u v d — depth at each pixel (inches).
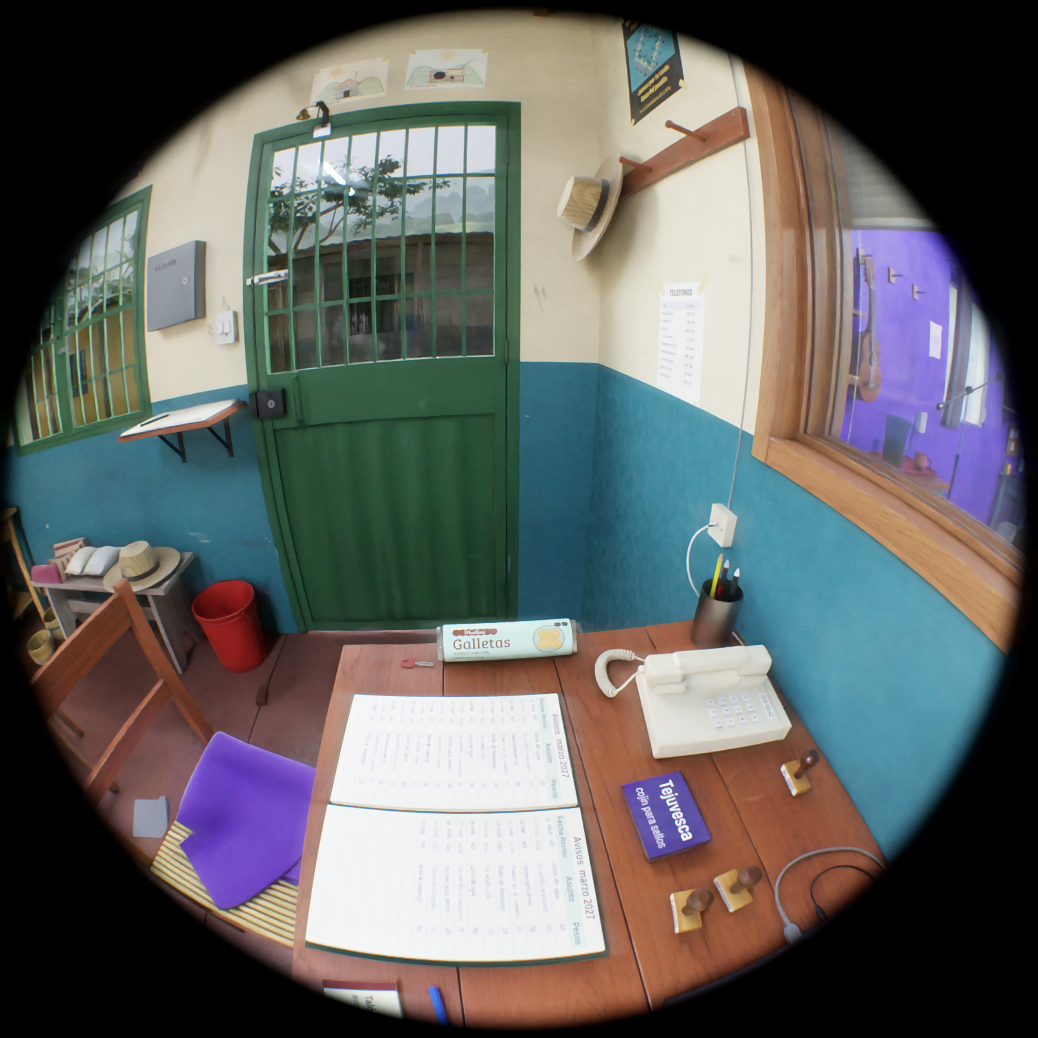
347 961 9.97
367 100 39.64
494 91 41.40
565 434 64.13
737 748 20.36
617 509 56.47
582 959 10.76
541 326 57.52
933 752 10.86
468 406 61.05
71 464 53.43
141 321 47.31
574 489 67.77
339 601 71.95
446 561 71.33
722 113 20.40
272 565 67.16
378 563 70.16
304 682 62.59
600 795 18.71
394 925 11.74
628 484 52.11
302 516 65.40
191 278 44.27
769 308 22.59
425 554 70.11
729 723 20.51
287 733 53.02
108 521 59.34
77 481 54.99
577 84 41.46
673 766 19.91
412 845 15.55
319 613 72.85
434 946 11.03
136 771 39.36
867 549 17.29
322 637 72.74
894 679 14.56
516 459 64.82
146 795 36.54
